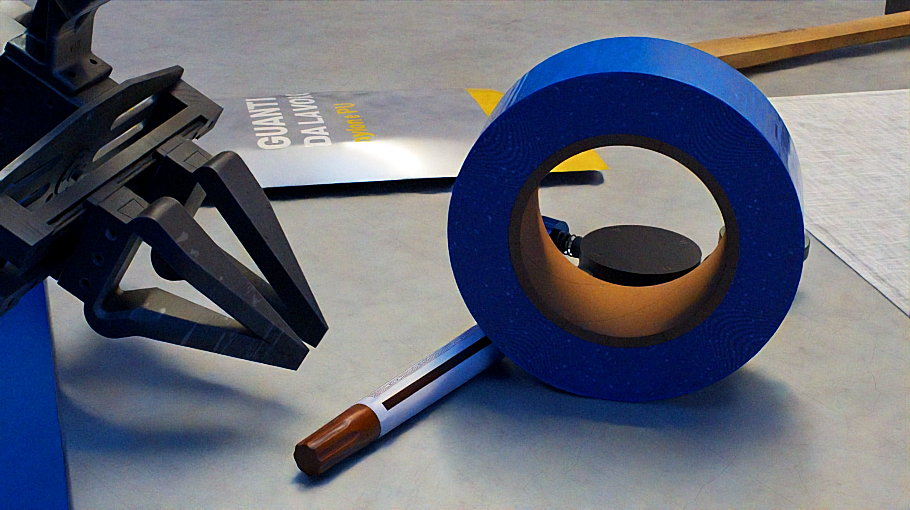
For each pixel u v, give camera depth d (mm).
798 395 613
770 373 629
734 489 548
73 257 554
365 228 761
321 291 693
